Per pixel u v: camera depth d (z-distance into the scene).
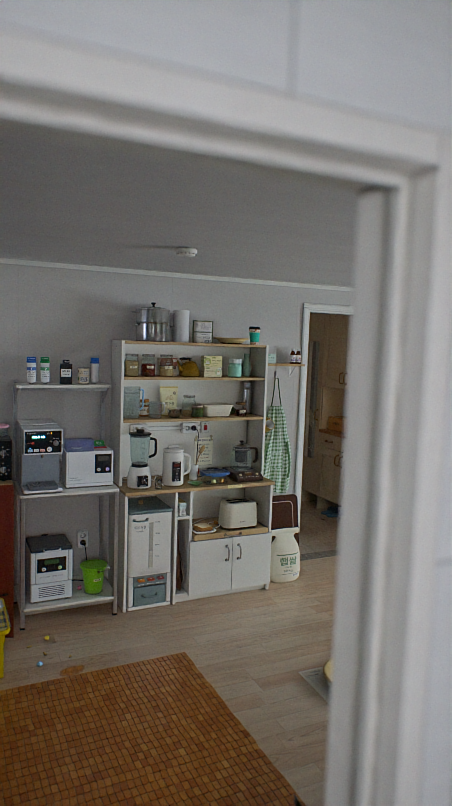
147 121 0.489
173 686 3.175
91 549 4.319
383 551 0.652
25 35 0.415
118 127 0.487
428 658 0.642
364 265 0.684
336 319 6.292
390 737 0.653
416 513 0.614
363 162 0.578
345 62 0.523
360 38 0.527
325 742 2.779
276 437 4.839
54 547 3.814
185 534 4.218
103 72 0.439
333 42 0.516
